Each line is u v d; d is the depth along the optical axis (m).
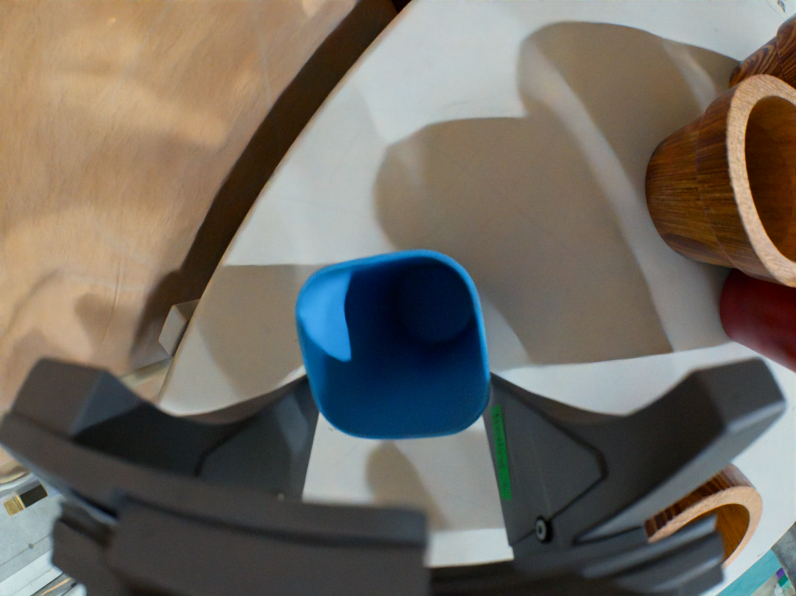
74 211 0.192
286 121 0.344
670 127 0.165
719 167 0.092
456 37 0.189
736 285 0.151
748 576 0.837
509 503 0.102
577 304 0.195
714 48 0.142
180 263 0.357
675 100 0.161
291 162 0.225
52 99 0.121
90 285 0.247
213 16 0.181
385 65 0.202
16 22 0.063
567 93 0.179
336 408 0.134
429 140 0.203
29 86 0.100
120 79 0.157
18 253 0.156
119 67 0.150
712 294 0.171
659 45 0.156
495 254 0.203
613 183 0.181
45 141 0.135
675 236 0.155
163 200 0.277
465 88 0.193
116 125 0.181
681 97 0.159
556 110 0.183
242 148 0.324
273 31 0.234
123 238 0.258
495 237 0.202
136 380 0.420
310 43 0.278
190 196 0.305
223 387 0.265
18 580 0.326
